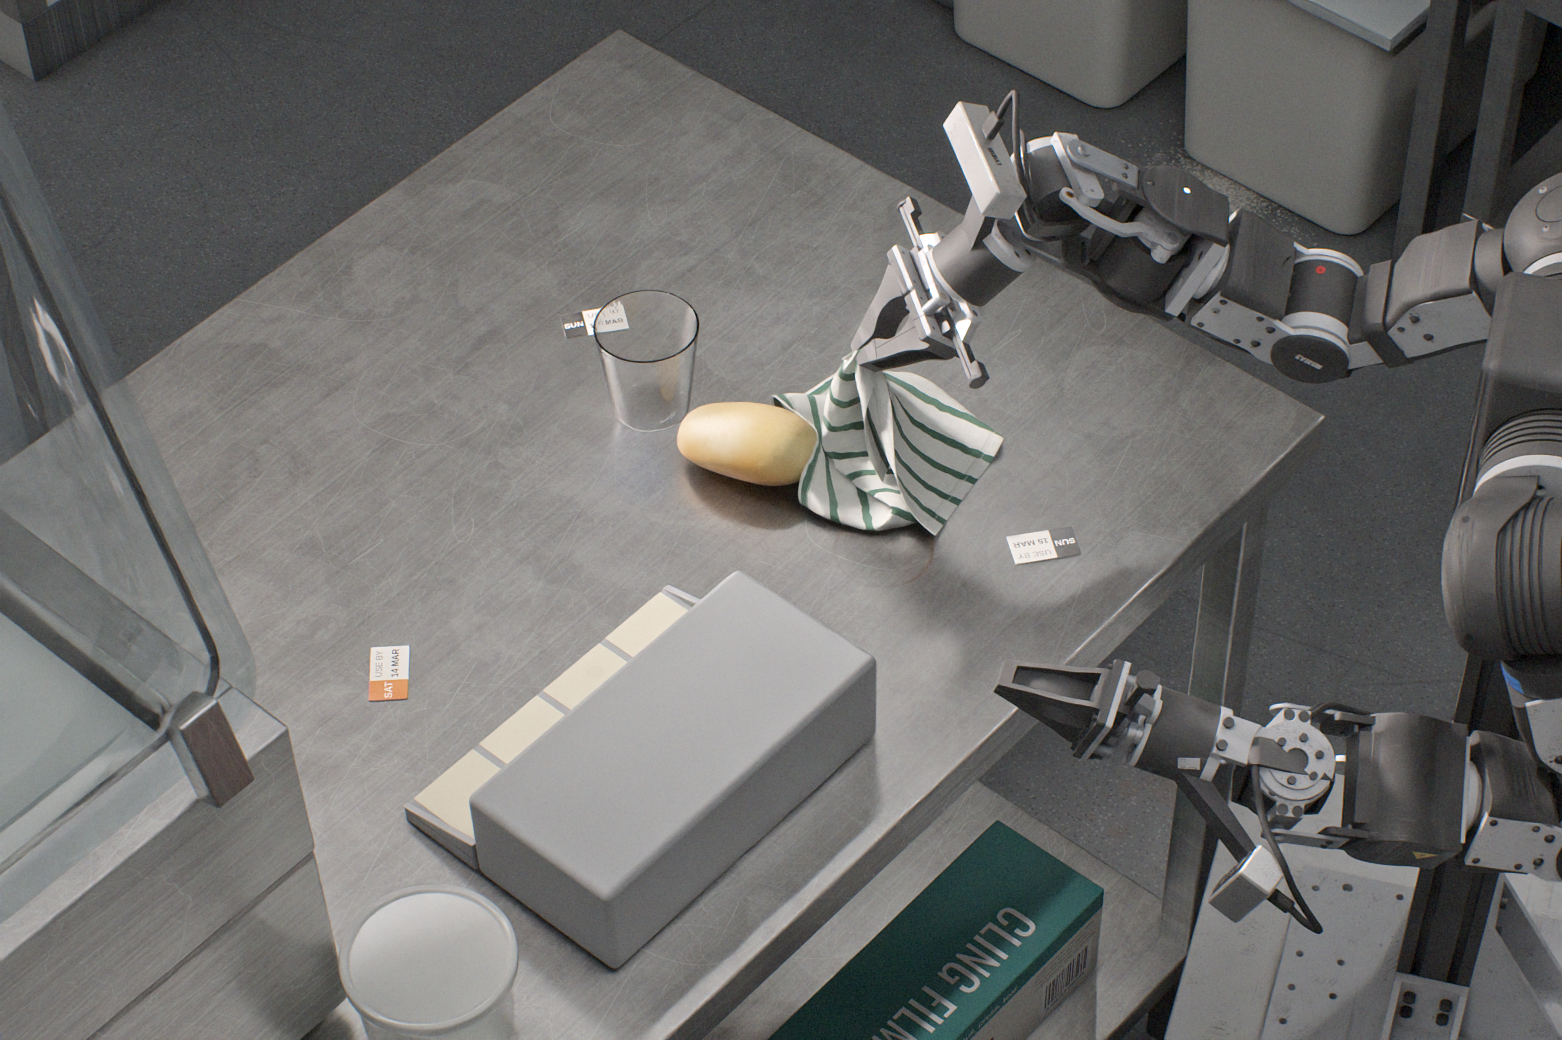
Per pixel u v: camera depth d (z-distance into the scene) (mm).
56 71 4153
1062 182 2183
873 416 2314
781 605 2167
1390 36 3575
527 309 2499
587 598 2288
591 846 2028
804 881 2111
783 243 2547
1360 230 3877
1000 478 2364
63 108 4098
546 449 2392
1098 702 1988
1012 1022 2794
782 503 2350
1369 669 3401
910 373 2420
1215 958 2576
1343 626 3444
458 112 4071
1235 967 2570
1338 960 2561
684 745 2084
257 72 4139
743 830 2103
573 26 4191
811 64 4126
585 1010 2042
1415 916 2408
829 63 4127
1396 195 3907
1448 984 2457
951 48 4145
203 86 4121
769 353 2460
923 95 4079
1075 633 2258
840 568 2304
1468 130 3996
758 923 2088
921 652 2248
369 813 2155
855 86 4093
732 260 2534
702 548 2320
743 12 4205
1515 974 2425
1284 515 3560
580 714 2104
